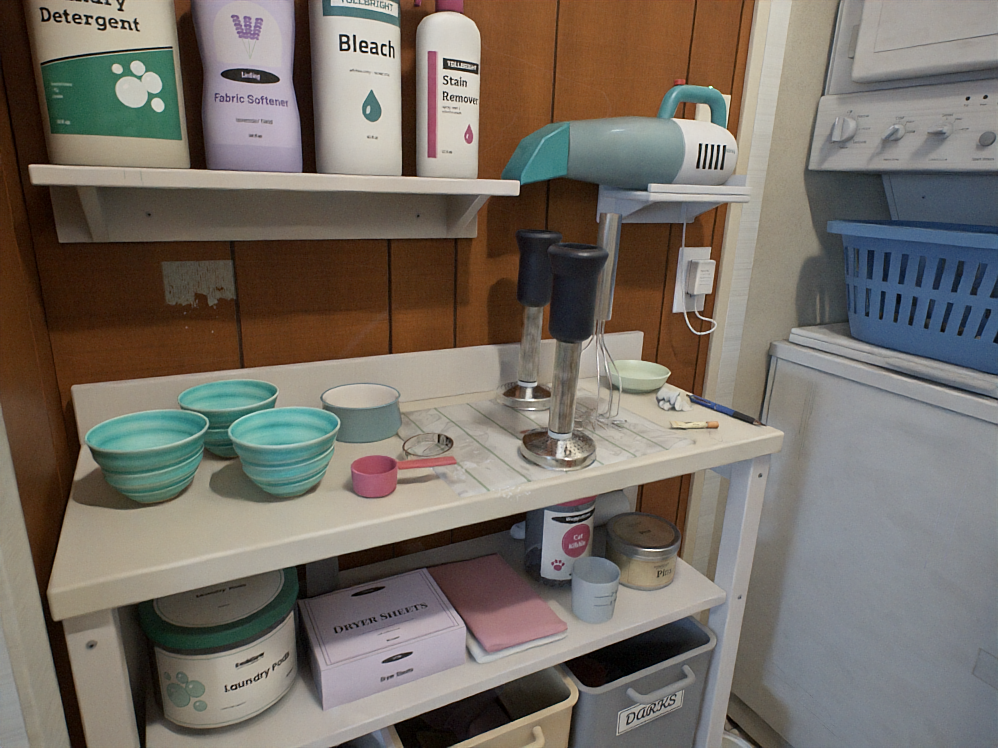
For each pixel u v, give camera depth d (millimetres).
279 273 820
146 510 608
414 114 843
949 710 1043
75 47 579
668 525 973
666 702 922
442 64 748
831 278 1325
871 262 1223
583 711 857
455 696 741
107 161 611
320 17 679
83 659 527
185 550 547
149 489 596
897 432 1069
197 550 548
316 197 799
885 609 1121
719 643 958
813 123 1180
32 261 680
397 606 792
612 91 970
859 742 1195
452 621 769
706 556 1374
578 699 858
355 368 870
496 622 819
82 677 531
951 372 1002
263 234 782
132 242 736
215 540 563
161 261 755
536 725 806
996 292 1133
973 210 1187
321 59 691
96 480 662
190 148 737
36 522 558
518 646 801
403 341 924
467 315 961
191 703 648
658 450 782
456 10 747
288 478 610
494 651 777
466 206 825
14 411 529
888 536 1102
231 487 658
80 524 581
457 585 879
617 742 897
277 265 816
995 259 926
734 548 911
